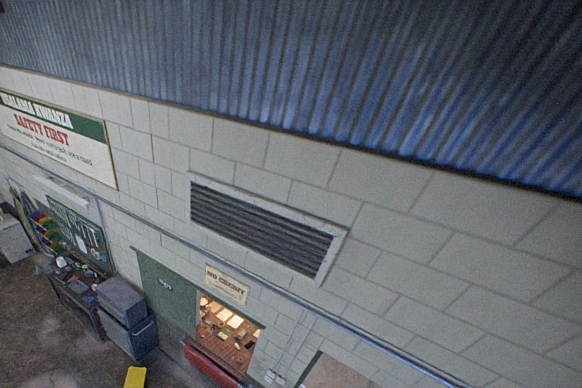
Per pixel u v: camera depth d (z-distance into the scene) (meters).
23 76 2.662
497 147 1.021
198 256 2.437
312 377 4.214
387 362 1.756
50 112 2.670
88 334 4.641
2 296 5.197
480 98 0.985
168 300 3.268
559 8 0.802
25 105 2.912
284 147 1.430
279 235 1.754
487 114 0.997
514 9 0.851
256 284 2.150
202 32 1.469
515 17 0.860
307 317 1.991
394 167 1.178
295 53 1.269
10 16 2.435
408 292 1.430
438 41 0.975
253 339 3.546
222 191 1.796
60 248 4.742
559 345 1.152
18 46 2.611
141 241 2.951
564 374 1.193
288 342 2.287
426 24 0.975
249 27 1.318
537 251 1.038
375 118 1.205
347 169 1.298
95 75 2.179
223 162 1.725
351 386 4.130
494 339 1.293
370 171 1.242
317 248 1.587
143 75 1.883
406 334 1.566
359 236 1.434
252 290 2.220
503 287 1.163
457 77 0.997
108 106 2.121
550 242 1.003
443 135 1.105
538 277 1.076
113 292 3.512
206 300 3.999
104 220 3.244
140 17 1.650
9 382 3.985
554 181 0.979
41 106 2.716
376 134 1.237
